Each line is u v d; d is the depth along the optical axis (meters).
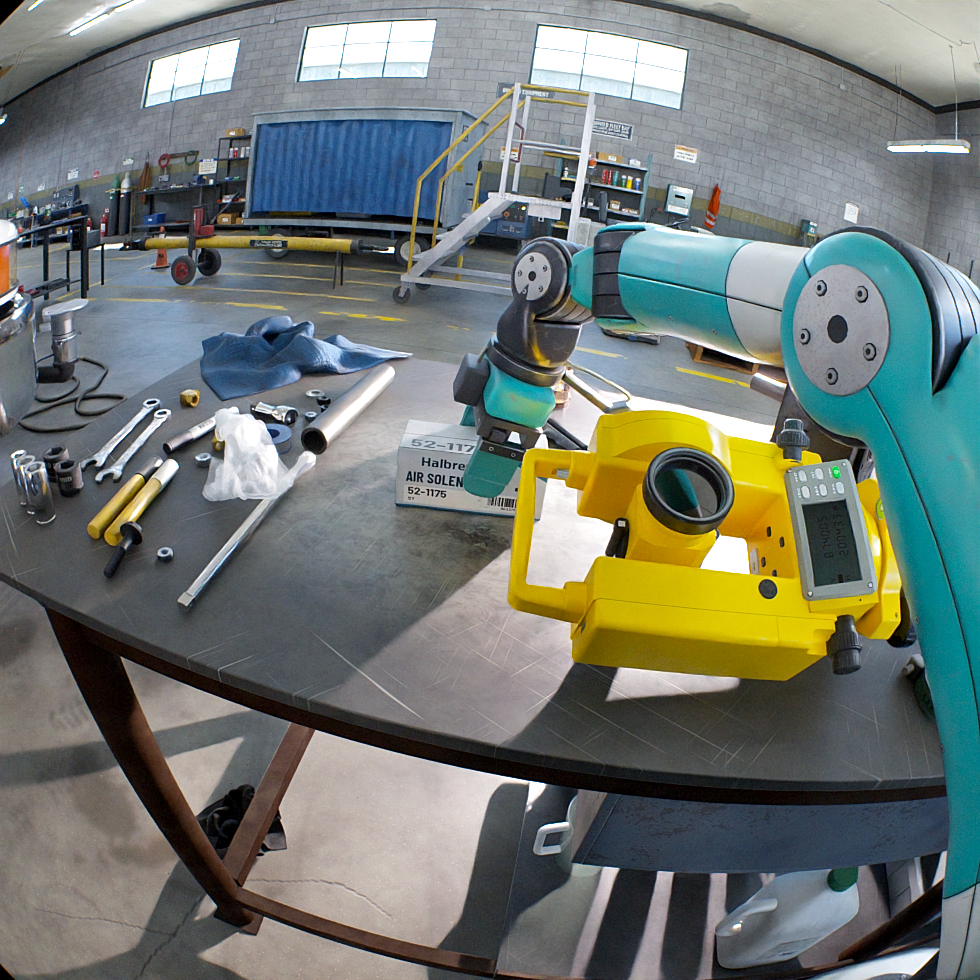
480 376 0.514
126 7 5.353
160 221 9.107
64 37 5.361
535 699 0.390
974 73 3.881
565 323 0.503
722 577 0.383
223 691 0.399
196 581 0.420
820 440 0.657
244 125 8.447
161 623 0.389
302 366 0.825
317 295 4.826
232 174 8.932
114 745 0.487
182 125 8.467
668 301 0.343
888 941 0.569
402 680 0.389
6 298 1.063
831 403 0.220
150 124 8.452
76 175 9.022
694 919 0.798
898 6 3.437
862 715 0.390
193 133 8.552
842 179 7.494
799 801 0.370
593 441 0.451
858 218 7.748
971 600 0.157
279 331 0.922
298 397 0.775
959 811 0.145
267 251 6.406
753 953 0.647
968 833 0.135
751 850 0.486
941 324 0.169
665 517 0.365
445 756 0.387
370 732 0.388
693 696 0.404
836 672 0.362
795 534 0.406
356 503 0.570
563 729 0.369
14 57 4.702
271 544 0.495
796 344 0.233
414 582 0.481
